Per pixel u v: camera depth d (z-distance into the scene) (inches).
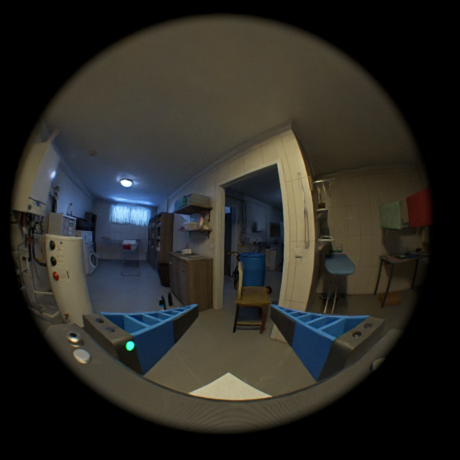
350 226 57.01
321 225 76.45
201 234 84.55
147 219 191.51
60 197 35.78
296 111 29.71
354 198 54.12
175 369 17.94
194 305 4.27
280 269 155.83
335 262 39.56
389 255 23.78
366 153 29.94
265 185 114.44
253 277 78.28
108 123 26.90
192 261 63.08
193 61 12.15
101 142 36.40
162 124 40.54
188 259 63.57
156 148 57.91
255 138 52.32
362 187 47.41
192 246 93.30
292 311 2.90
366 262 42.07
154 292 78.58
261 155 51.58
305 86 15.89
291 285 36.77
